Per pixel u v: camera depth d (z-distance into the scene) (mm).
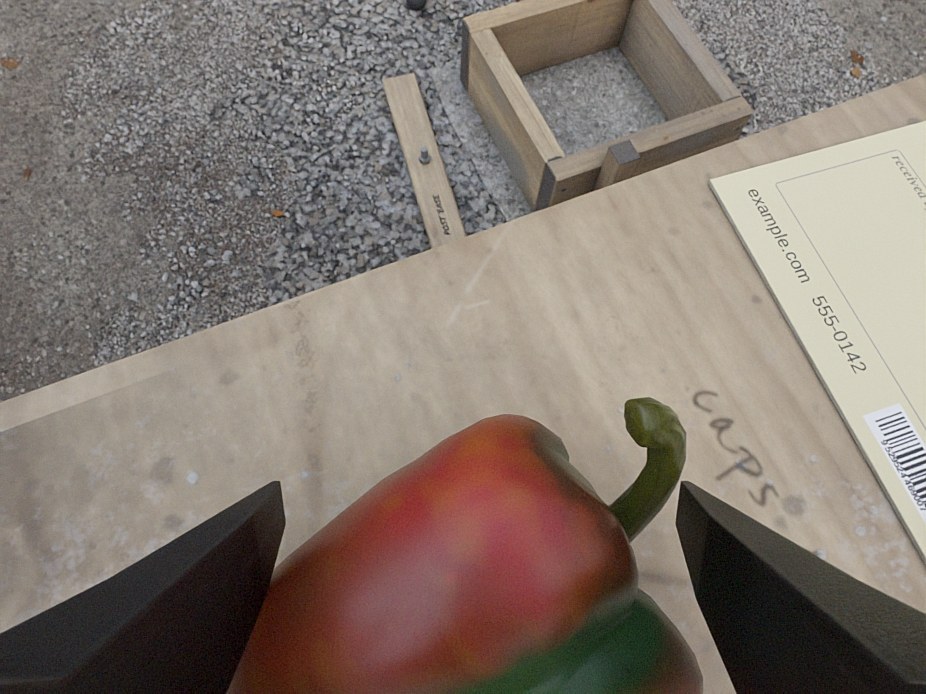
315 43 1263
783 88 1263
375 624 100
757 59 1290
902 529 179
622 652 106
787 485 182
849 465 185
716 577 105
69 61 1217
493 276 204
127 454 178
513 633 98
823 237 212
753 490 181
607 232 212
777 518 179
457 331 196
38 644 73
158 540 170
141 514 172
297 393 187
